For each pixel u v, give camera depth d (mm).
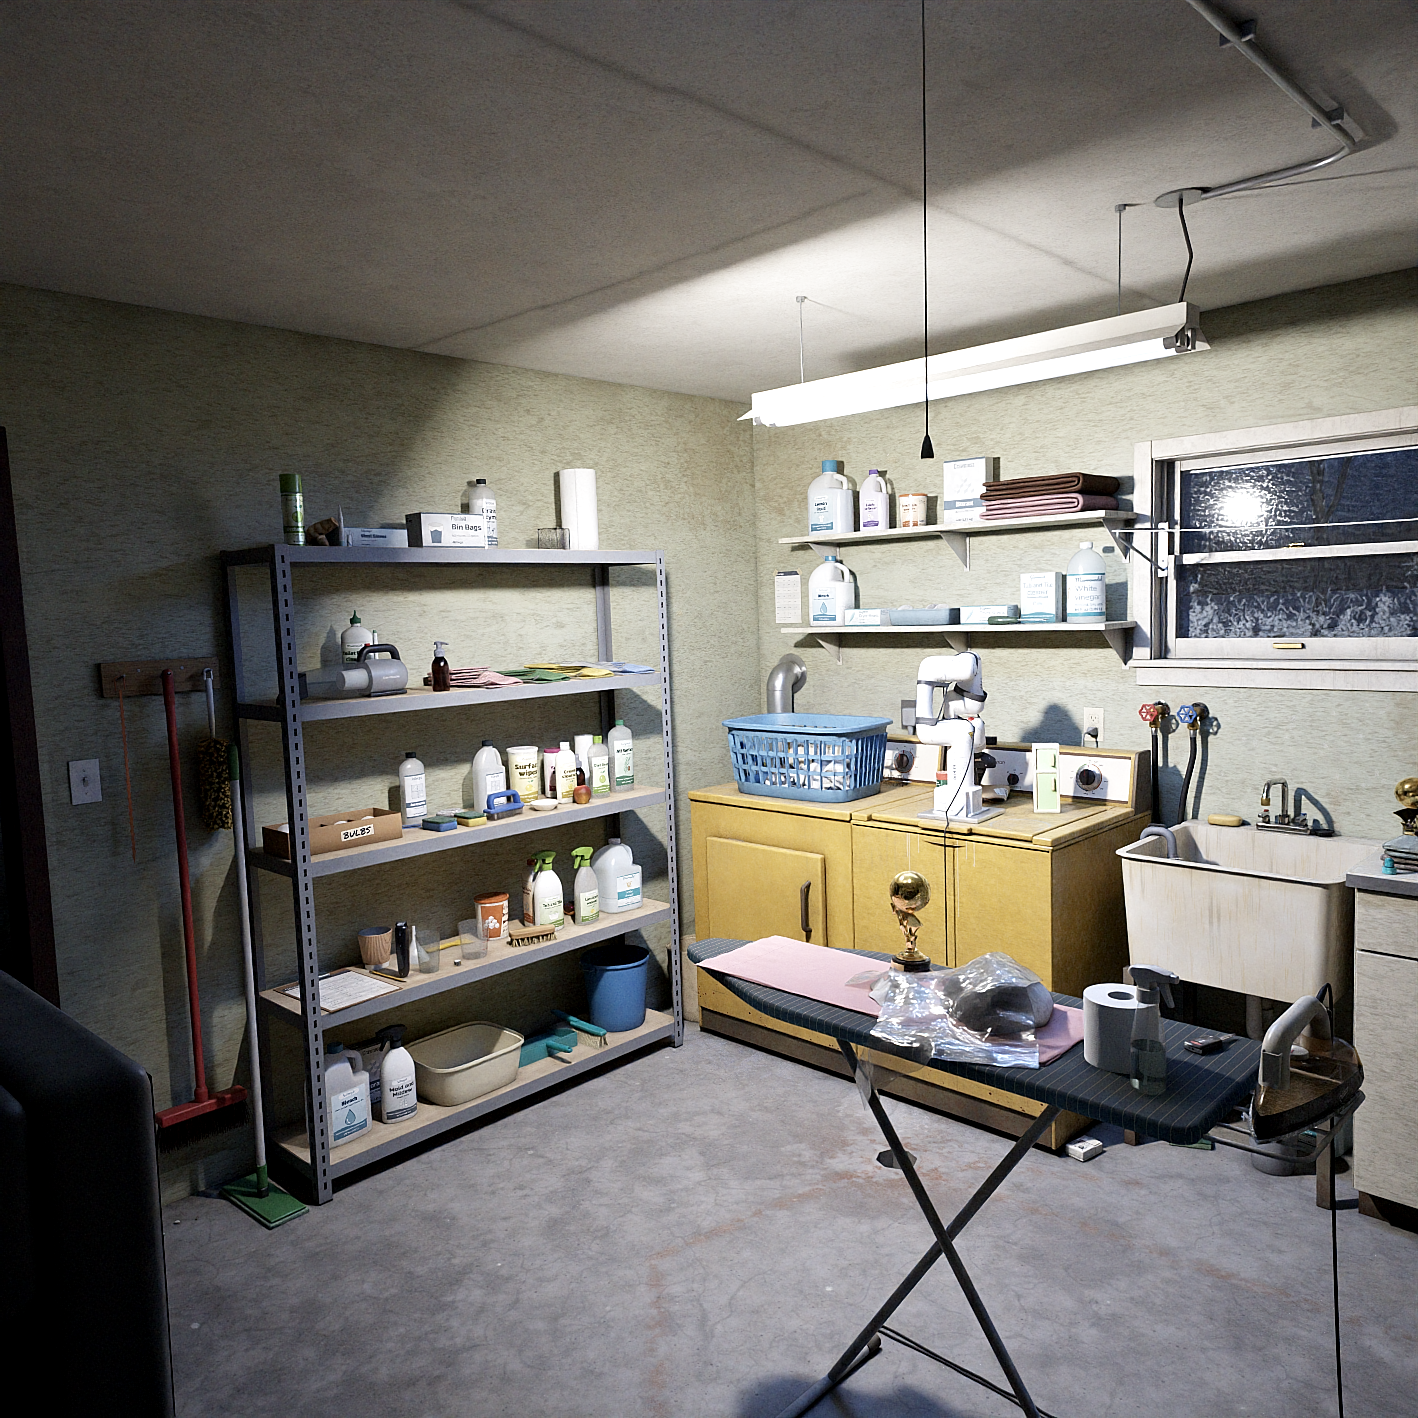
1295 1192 2972
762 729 3816
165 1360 456
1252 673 3410
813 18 1618
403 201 2272
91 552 2901
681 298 3047
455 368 3657
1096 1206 2926
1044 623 3715
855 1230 2848
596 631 4136
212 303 2963
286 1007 3113
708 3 1568
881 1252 2750
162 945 3068
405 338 3391
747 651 4747
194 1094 3079
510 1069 3546
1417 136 2154
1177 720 3591
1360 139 2153
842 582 4279
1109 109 1963
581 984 4154
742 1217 2924
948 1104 3408
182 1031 3117
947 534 3957
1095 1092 1626
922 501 4018
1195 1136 1518
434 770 3660
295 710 2949
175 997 3099
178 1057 3113
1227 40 1703
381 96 1815
